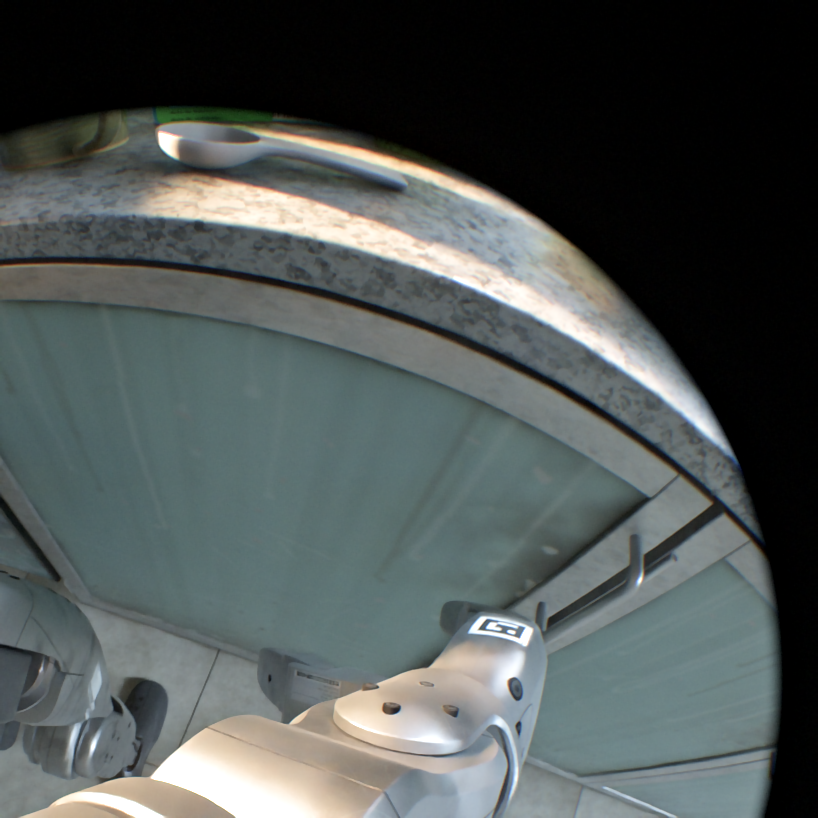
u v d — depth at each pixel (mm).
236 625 747
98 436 390
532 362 151
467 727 114
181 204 152
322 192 153
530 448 221
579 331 127
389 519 356
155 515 501
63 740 551
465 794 99
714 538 173
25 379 335
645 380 121
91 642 429
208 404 308
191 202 152
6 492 552
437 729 110
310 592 542
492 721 130
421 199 153
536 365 151
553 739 647
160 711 938
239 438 334
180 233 157
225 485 402
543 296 132
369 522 372
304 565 487
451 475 279
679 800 615
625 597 229
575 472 216
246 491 400
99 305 240
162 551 584
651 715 420
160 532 536
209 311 220
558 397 173
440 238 142
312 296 188
